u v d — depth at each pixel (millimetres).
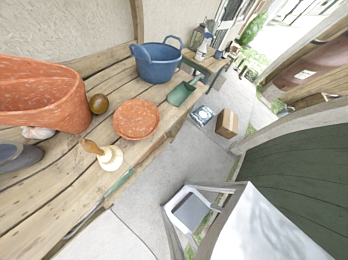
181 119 780
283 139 841
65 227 201
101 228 745
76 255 679
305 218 494
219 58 1041
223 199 1050
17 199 213
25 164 219
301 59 1678
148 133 344
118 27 421
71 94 186
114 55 467
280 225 267
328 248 442
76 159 268
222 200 1043
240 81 2331
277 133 739
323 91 2011
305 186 548
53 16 303
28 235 195
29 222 201
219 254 213
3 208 208
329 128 664
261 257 228
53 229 199
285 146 779
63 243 375
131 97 408
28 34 296
